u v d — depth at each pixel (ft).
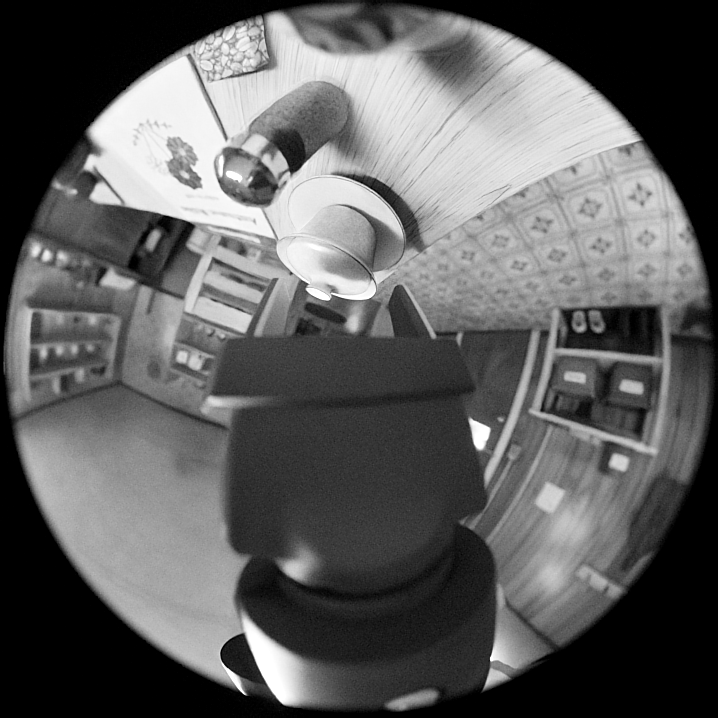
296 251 0.375
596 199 0.671
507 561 2.201
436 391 0.171
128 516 1.157
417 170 0.261
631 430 1.225
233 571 1.624
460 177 0.238
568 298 2.344
